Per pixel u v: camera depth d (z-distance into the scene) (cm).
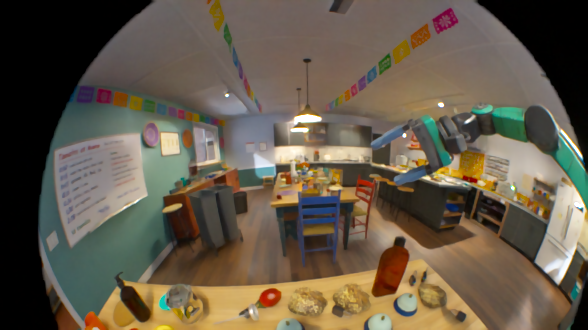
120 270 98.1
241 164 521.5
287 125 466.0
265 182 564.8
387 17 51.2
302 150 539.3
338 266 192.7
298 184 255.3
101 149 59.0
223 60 115.3
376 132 546.7
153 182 171.7
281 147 522.3
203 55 89.6
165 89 122.8
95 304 45.1
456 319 34.6
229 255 210.8
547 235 83.5
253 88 232.1
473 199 288.1
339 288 50.5
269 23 68.1
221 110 327.7
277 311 44.8
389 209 366.9
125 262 109.2
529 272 110.7
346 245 220.6
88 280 44.4
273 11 51.8
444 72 110.1
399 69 145.6
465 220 309.6
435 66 105.9
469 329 29.7
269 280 171.4
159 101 139.4
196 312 33.8
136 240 134.9
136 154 123.9
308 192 188.9
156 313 35.2
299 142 497.8
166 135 185.6
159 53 46.5
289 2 42.7
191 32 44.4
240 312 41.1
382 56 122.7
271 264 196.5
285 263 198.7
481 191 257.1
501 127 9.1
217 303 45.2
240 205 347.7
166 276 158.4
